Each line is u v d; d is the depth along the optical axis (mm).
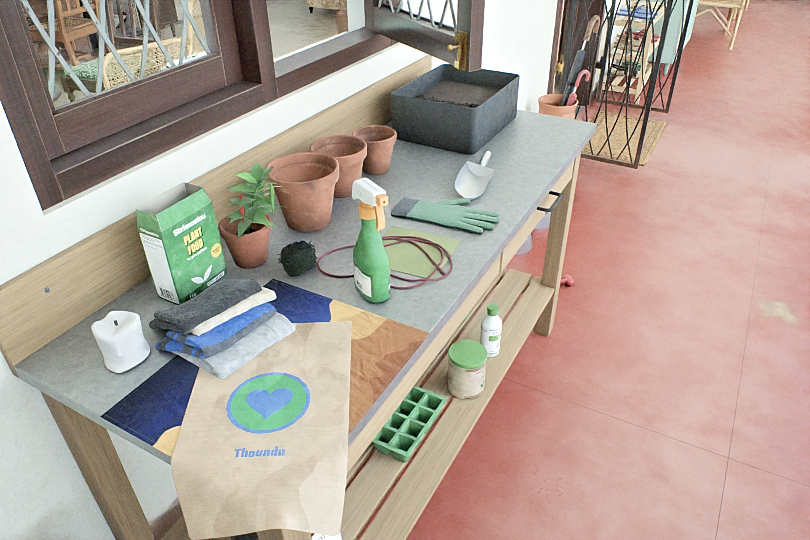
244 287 1040
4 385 997
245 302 1029
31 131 940
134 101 1150
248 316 1027
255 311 1038
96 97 1079
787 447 1812
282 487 783
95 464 1120
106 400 917
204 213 1091
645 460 1784
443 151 1664
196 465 814
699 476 1734
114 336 935
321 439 850
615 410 1946
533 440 1851
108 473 1155
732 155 3562
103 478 1147
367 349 1005
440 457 1535
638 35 4403
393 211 1371
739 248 2727
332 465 816
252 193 1143
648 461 1781
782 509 1639
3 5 898
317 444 843
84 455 1095
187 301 1052
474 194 1447
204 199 1087
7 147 899
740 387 2020
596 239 2800
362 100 1689
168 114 1216
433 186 1491
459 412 1658
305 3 7295
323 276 1181
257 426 870
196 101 1278
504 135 1754
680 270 2589
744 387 2020
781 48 5536
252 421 878
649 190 3198
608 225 2903
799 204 3064
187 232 1067
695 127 3925
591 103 4303
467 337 1912
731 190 3194
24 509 1094
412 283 1159
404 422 1566
